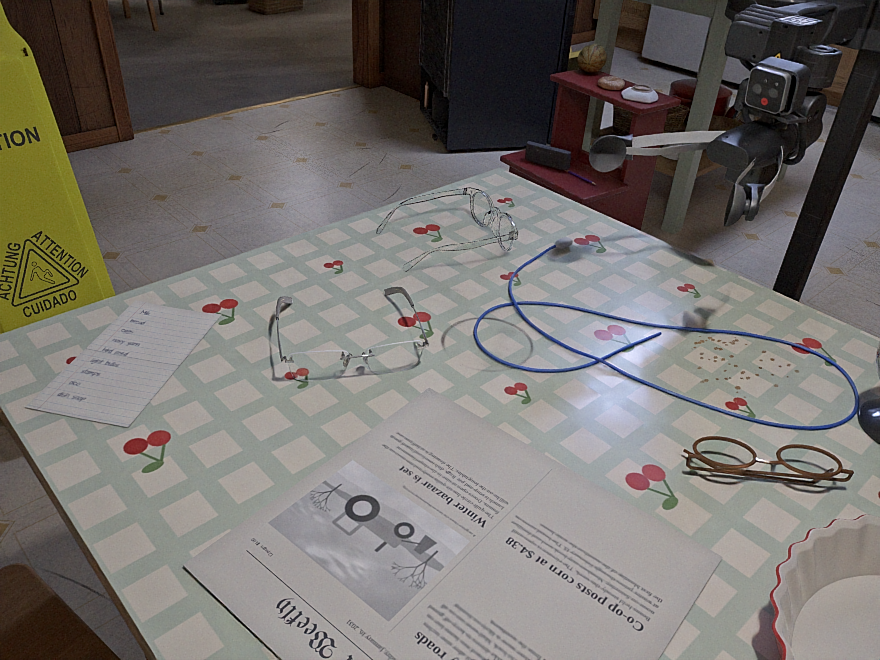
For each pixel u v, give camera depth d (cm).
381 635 48.6
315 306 80.6
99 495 57.4
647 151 78.0
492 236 96.1
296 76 396.8
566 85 242.7
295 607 50.0
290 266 87.3
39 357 71.0
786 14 84.9
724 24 223.8
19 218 146.5
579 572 53.5
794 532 57.7
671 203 260.0
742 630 50.4
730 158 78.2
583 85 238.3
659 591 52.4
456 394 69.5
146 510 56.4
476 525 56.6
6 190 143.5
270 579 51.7
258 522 55.7
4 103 139.4
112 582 51.1
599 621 50.3
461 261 90.3
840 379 74.4
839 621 50.6
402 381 70.7
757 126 79.8
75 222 154.5
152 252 236.0
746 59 85.2
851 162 109.8
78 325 75.6
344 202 272.8
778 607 46.7
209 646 47.6
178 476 59.4
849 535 52.9
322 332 76.7
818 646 48.9
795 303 86.0
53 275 154.1
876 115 373.8
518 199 105.8
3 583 84.4
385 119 348.3
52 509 149.6
